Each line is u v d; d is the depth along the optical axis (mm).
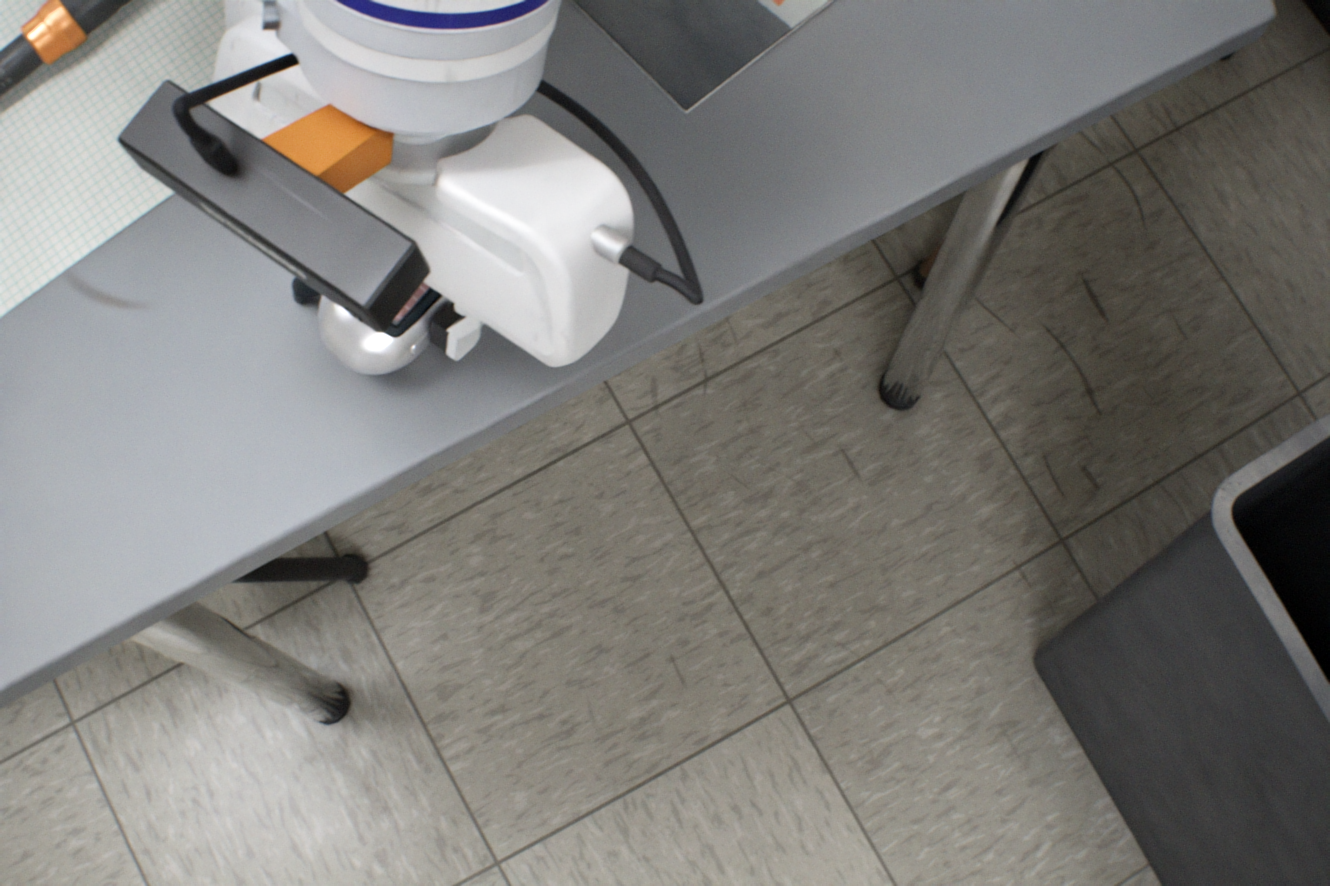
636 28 721
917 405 1447
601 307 588
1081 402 1446
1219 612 892
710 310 690
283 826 1345
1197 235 1493
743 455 1435
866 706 1371
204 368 682
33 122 717
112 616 651
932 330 1234
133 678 1382
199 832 1344
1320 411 1442
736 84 718
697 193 702
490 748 1364
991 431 1439
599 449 1438
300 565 1323
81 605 653
